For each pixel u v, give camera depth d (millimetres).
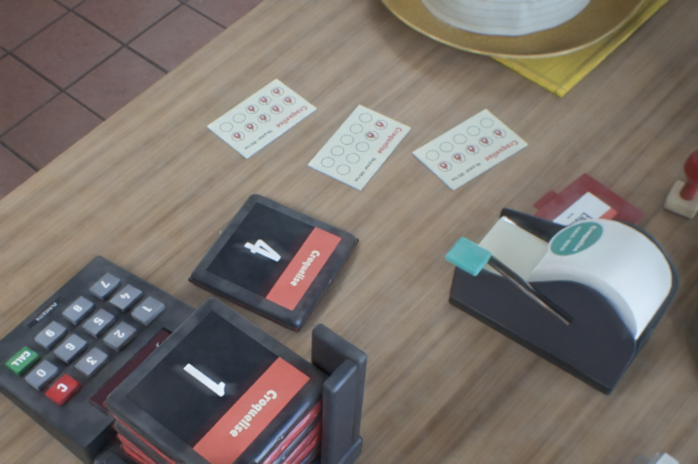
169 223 782
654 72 846
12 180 2029
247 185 800
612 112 824
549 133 814
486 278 673
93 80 2176
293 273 731
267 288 725
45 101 2147
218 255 744
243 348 575
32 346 699
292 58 877
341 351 543
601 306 614
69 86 2175
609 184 782
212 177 806
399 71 862
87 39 2249
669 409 673
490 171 795
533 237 694
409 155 809
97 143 833
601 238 616
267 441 543
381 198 786
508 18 853
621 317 610
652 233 754
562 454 659
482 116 826
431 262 749
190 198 795
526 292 643
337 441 595
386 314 726
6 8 2321
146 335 679
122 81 2170
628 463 654
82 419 642
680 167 788
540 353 695
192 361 572
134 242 774
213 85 863
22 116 2126
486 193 783
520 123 822
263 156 816
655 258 622
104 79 2176
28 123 2114
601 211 750
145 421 553
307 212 782
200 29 2249
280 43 888
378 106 840
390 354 708
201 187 801
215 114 844
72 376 670
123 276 725
